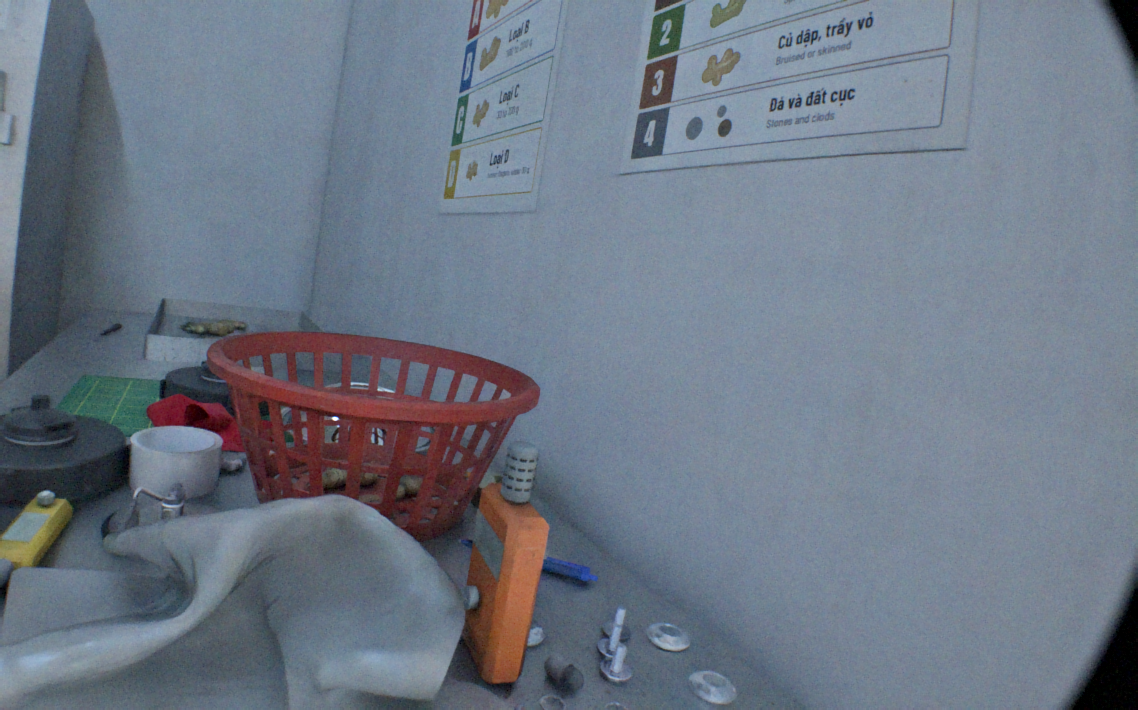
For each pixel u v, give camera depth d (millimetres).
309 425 515
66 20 1625
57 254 1981
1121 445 287
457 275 1159
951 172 394
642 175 700
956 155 392
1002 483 348
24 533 433
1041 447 329
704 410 583
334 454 777
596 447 727
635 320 686
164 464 586
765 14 553
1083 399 310
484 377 776
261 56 2316
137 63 2127
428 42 1462
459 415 519
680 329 622
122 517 509
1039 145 342
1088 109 313
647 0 716
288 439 827
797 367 497
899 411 416
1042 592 315
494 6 1125
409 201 1468
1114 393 294
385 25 1871
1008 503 343
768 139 542
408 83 1576
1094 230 311
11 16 1398
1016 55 354
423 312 1307
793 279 508
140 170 2194
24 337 1662
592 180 788
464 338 1102
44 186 1696
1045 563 317
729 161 582
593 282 765
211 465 621
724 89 595
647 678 432
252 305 2454
